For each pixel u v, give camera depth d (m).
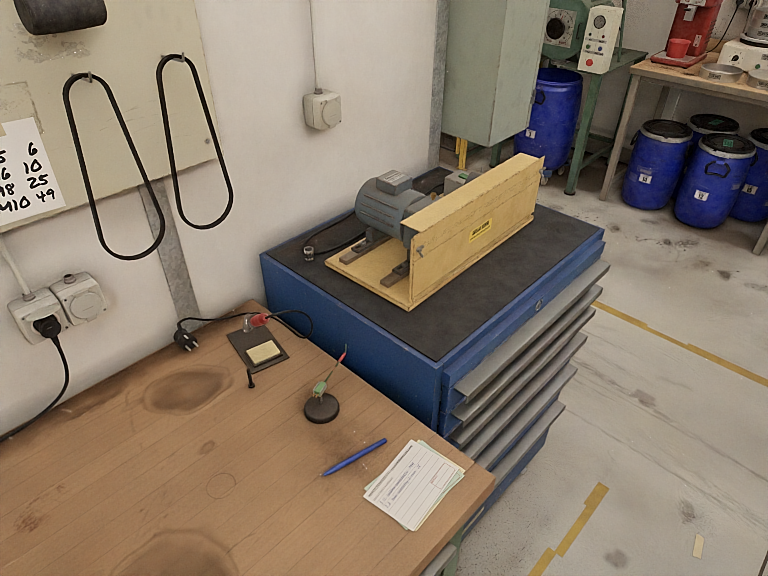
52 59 0.801
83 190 0.915
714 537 1.773
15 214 0.850
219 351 1.210
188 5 0.910
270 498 0.925
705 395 2.258
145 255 1.002
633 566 1.699
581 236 1.371
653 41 3.587
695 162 3.180
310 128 1.281
